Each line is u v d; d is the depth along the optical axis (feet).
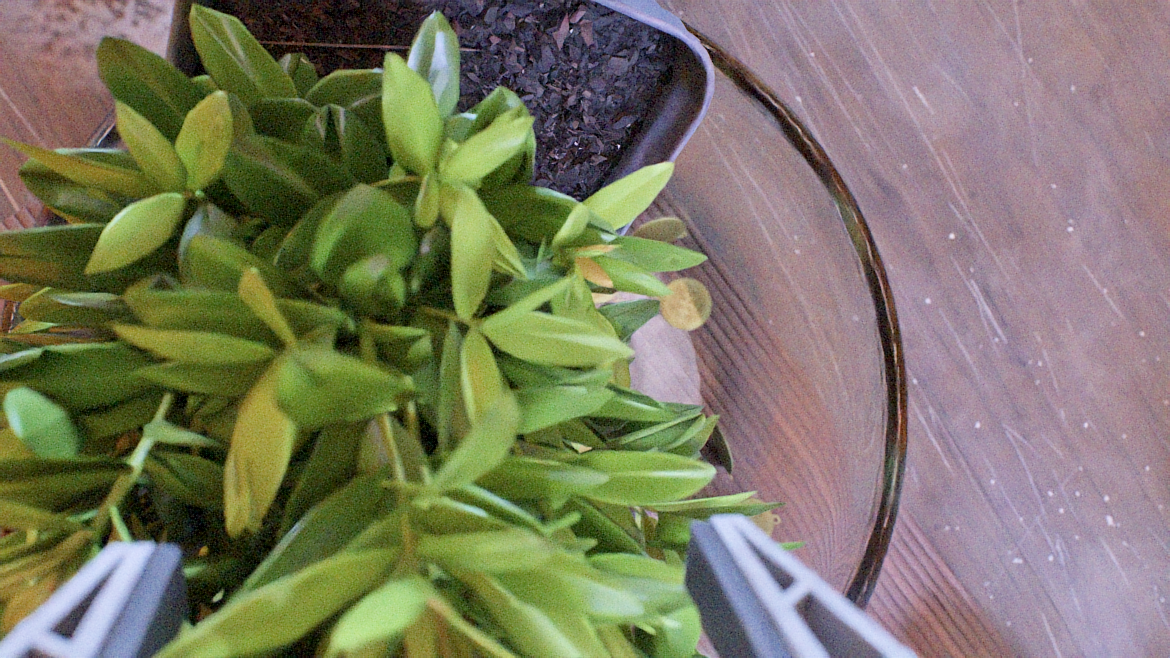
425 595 0.203
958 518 1.404
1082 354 1.474
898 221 1.436
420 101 0.298
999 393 1.438
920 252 1.438
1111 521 1.453
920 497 1.395
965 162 1.469
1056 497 1.439
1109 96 1.534
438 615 0.210
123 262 0.304
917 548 1.376
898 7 1.475
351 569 0.211
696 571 0.233
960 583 1.384
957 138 1.471
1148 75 1.554
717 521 0.238
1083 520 1.443
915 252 1.436
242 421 0.250
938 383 1.420
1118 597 1.441
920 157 1.455
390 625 0.179
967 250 1.454
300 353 0.198
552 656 0.237
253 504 0.239
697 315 1.269
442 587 0.218
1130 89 1.544
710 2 1.414
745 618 0.200
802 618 0.211
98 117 1.226
